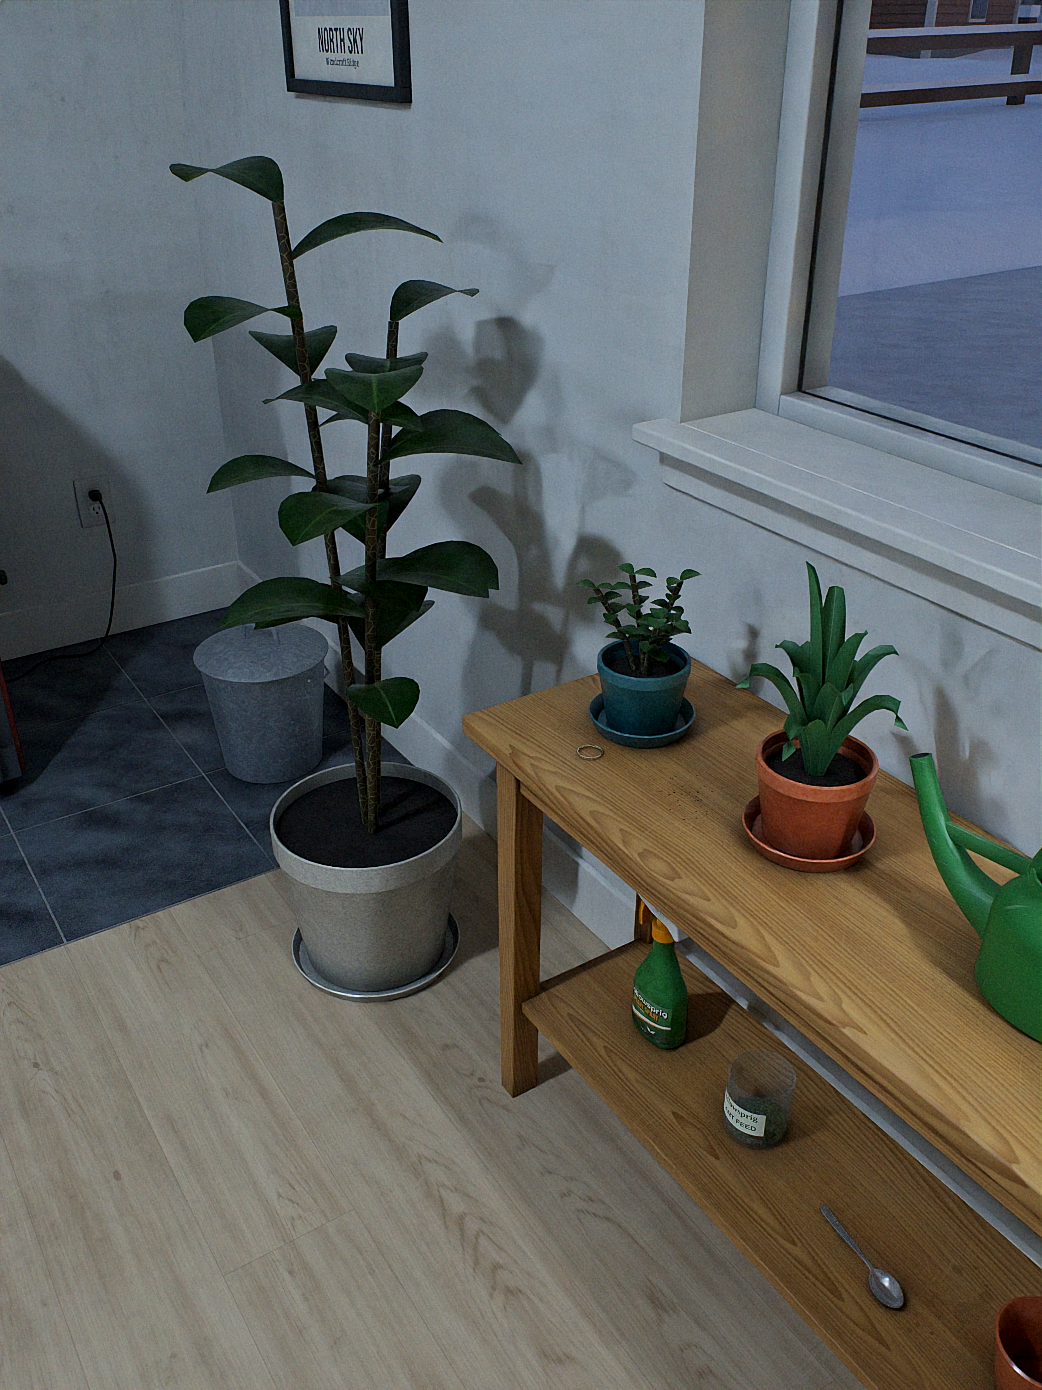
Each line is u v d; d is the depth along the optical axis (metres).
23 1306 1.487
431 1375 1.410
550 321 1.741
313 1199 1.620
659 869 1.229
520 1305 1.486
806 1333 1.453
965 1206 1.396
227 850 2.293
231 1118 1.740
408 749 2.563
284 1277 1.520
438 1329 1.459
